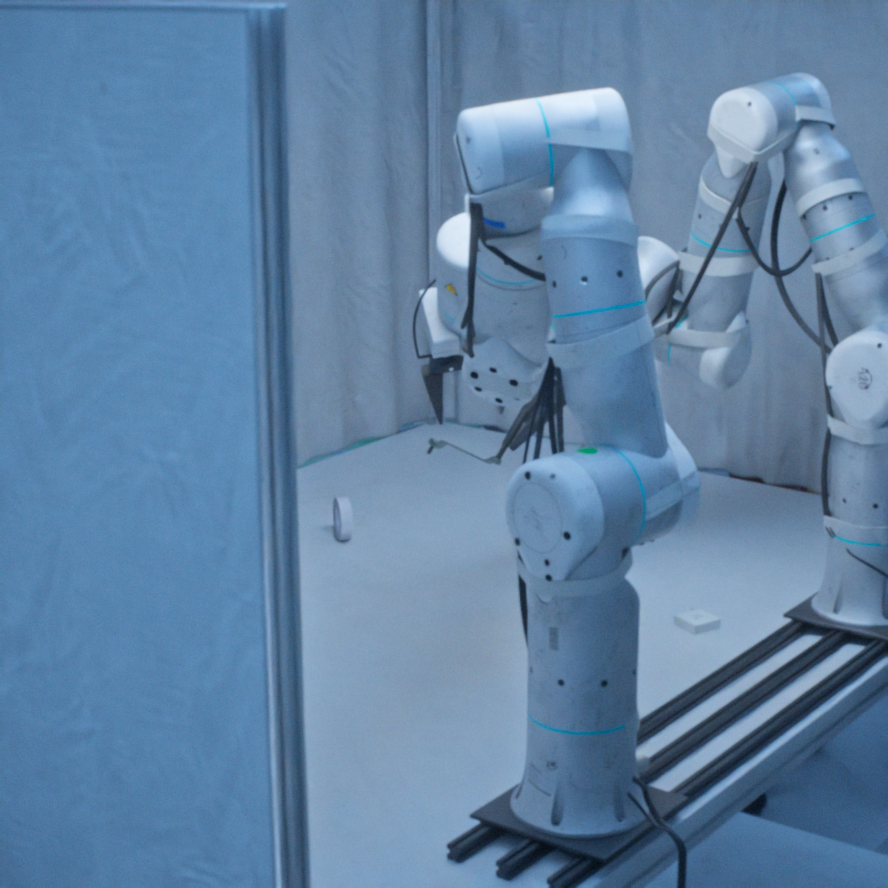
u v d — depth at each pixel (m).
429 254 3.720
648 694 2.488
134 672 1.599
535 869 2.031
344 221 3.528
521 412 2.758
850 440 2.597
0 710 1.749
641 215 3.431
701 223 2.708
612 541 1.971
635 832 2.056
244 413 1.441
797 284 3.283
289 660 1.510
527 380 2.303
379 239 3.595
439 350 2.482
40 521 1.652
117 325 1.513
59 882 1.769
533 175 2.003
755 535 3.118
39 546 1.661
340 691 2.504
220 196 1.410
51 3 1.503
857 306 2.631
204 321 1.460
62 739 1.711
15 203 1.570
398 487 3.390
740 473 3.440
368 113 3.511
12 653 1.720
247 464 1.452
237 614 1.506
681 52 3.316
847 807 4.087
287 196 1.414
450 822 2.139
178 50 1.410
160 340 1.494
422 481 3.424
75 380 1.558
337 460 3.558
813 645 2.595
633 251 2.007
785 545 3.068
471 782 2.239
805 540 3.091
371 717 2.422
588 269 1.983
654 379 2.023
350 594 2.861
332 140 3.452
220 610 1.528
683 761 2.289
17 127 1.545
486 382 2.324
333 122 3.447
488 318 2.247
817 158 2.615
